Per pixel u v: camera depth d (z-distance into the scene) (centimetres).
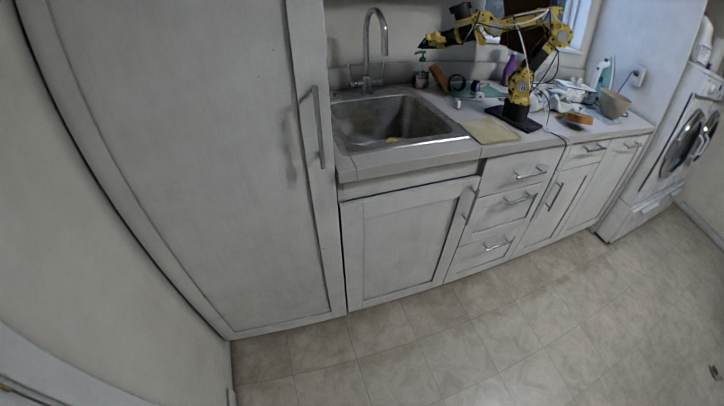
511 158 87.7
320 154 62.6
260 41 47.2
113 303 51.5
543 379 103.0
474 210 101.1
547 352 112.3
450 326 129.3
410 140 81.9
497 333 123.7
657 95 98.0
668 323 106.2
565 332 118.2
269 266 91.2
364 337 128.0
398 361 118.3
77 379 32.1
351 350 123.4
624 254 149.5
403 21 104.4
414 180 84.8
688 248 143.7
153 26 38.6
